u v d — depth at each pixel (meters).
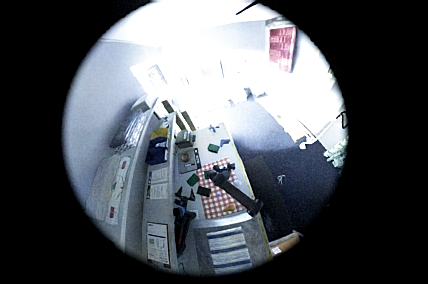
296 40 0.947
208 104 3.068
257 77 2.602
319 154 1.157
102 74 0.387
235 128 2.265
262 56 2.042
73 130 0.219
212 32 1.538
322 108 0.841
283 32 0.975
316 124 1.301
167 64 1.995
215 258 0.369
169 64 2.007
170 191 0.490
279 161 1.447
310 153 1.258
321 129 1.171
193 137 1.226
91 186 0.218
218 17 0.933
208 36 1.608
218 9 0.646
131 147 0.402
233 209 0.602
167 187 0.510
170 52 1.775
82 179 0.212
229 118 2.542
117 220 0.189
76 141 0.226
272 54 1.555
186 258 0.441
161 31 0.842
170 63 1.992
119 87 0.544
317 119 1.249
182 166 1.013
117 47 0.501
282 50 1.258
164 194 0.484
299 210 0.842
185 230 0.499
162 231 0.339
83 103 0.274
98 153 0.325
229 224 0.540
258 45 1.793
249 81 2.709
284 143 1.608
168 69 2.104
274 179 1.301
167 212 0.410
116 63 0.508
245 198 0.347
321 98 1.028
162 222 0.376
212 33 1.557
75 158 0.208
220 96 3.064
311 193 0.893
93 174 0.268
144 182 0.577
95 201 0.171
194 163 0.976
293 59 1.259
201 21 0.971
